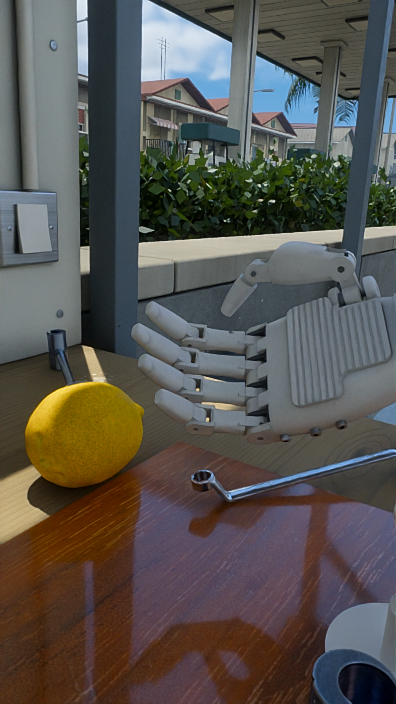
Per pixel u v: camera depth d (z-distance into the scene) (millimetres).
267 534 347
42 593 287
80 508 365
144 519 356
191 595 291
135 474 413
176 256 1015
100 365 676
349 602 291
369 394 283
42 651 251
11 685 233
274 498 389
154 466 426
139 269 876
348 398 285
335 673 193
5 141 603
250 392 326
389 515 375
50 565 308
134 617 274
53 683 235
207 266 1048
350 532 353
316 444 486
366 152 1517
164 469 422
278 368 318
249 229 2370
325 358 299
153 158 1757
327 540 344
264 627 271
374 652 242
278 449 472
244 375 342
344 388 286
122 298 753
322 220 2943
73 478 368
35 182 623
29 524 350
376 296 312
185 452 452
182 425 512
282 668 248
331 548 336
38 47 616
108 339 763
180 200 1874
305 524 360
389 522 366
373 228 2631
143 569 309
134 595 289
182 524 353
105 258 735
